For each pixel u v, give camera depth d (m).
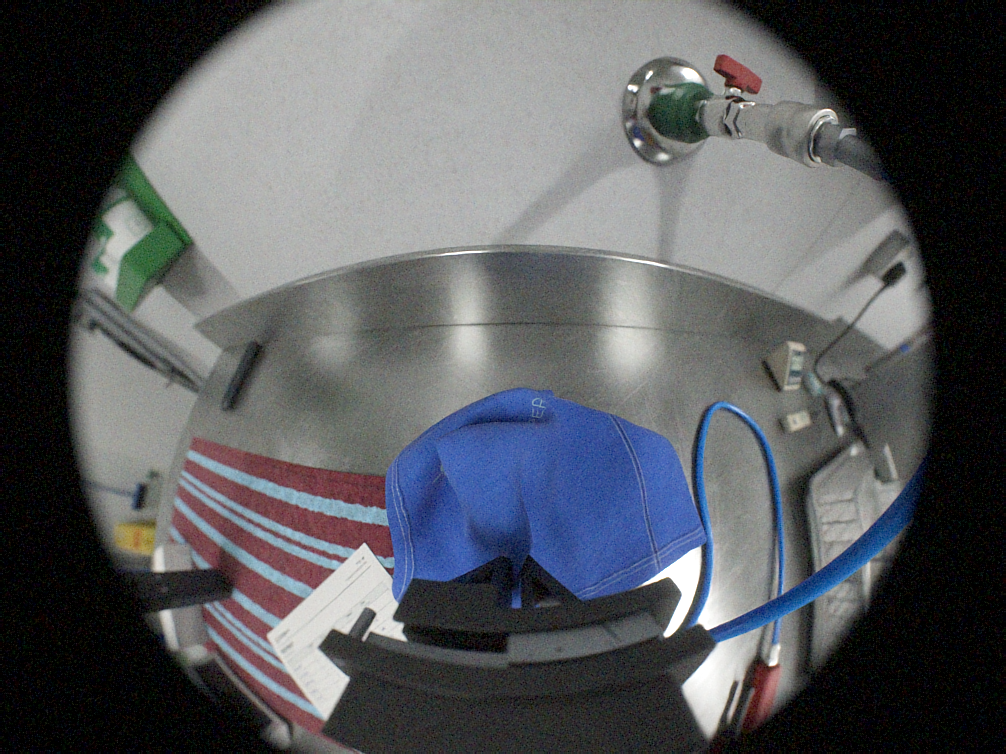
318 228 0.145
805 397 0.171
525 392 0.167
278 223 0.125
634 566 0.115
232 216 0.096
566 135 0.096
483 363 0.227
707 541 0.112
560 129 0.093
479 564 0.121
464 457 0.099
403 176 0.121
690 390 0.199
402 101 0.071
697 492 0.141
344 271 0.176
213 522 0.103
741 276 0.166
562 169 0.120
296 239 0.147
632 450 0.155
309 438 0.182
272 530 0.120
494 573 0.065
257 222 0.115
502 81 0.066
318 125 0.068
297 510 0.137
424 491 0.133
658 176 0.108
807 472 0.114
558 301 0.221
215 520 0.105
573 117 0.084
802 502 0.097
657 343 0.236
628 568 0.115
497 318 0.247
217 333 0.226
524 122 0.091
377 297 0.212
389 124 0.084
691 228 0.139
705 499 0.131
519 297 0.218
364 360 0.235
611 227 0.158
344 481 0.157
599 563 0.118
